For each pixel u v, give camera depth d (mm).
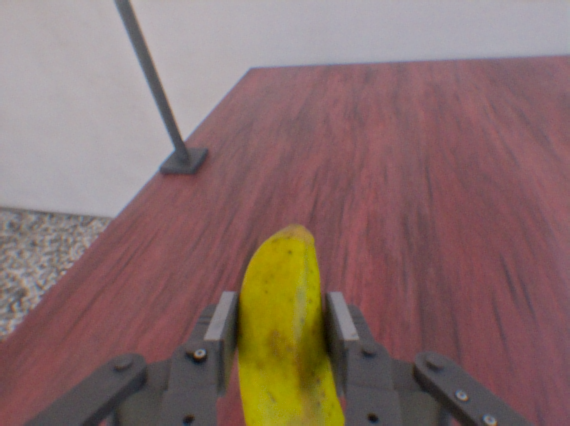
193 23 868
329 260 335
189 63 947
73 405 77
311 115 595
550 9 674
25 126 1298
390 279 310
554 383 229
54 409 75
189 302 316
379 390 76
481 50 752
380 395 75
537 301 277
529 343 252
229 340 116
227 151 529
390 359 102
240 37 863
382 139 504
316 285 136
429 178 418
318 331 128
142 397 88
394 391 76
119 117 1149
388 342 265
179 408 70
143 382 90
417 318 277
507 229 340
